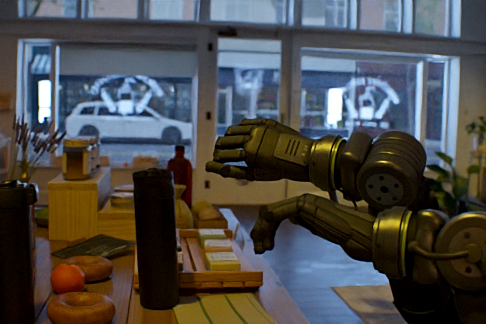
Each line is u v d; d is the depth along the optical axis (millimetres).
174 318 912
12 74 6731
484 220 473
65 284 983
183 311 937
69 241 1305
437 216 498
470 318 480
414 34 7333
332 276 4215
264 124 701
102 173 1629
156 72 7210
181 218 1454
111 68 7127
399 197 622
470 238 476
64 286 983
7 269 808
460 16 7448
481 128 6419
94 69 7099
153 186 923
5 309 812
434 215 498
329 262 4613
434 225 497
